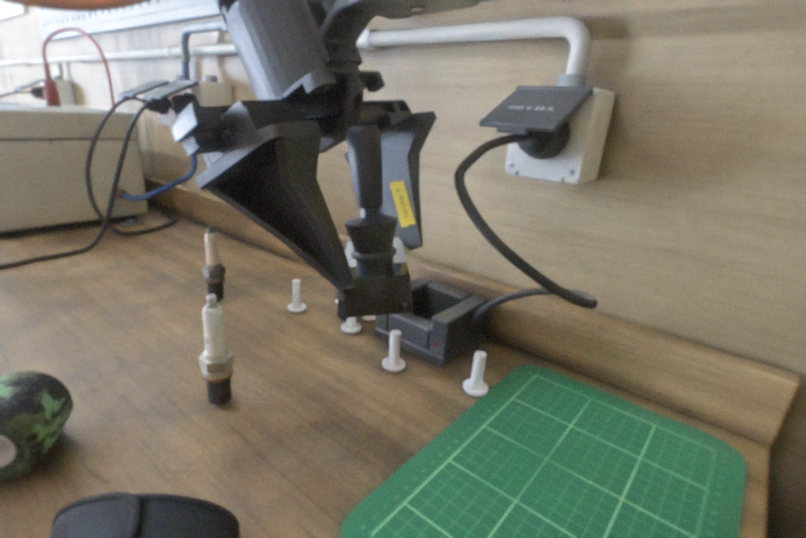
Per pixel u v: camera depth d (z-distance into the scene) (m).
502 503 0.278
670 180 0.373
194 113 0.169
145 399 0.358
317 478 0.292
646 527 0.267
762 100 0.325
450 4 0.196
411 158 0.272
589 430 0.348
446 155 0.508
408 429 0.342
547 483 0.295
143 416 0.339
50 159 0.724
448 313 0.427
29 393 0.282
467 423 0.348
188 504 0.222
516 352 0.463
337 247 0.214
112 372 0.390
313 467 0.300
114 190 0.680
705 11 0.334
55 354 0.411
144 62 0.927
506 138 0.317
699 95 0.348
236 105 0.174
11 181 0.694
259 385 0.384
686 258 0.378
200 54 0.754
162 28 0.849
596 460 0.318
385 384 0.396
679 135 0.362
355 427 0.340
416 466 0.303
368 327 0.497
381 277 0.226
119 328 0.463
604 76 0.387
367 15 0.215
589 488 0.293
